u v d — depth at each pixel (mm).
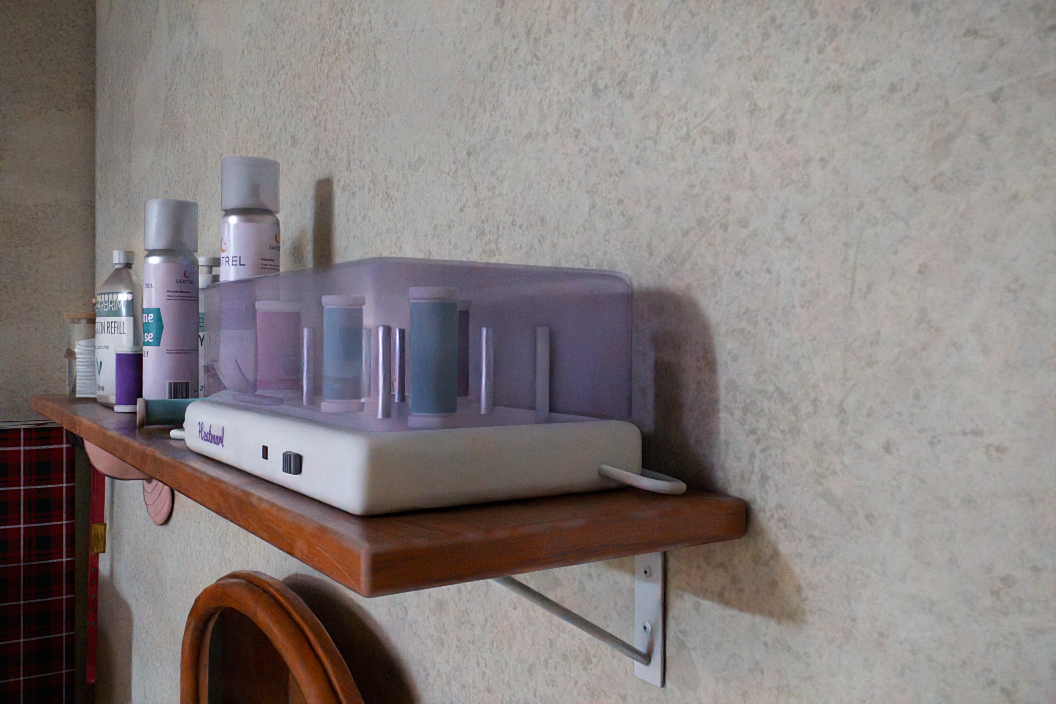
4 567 1810
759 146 443
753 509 446
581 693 559
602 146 542
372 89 806
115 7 1767
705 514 431
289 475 443
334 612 876
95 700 1942
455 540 357
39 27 1887
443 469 404
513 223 621
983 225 352
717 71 466
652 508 417
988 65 350
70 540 1874
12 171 1864
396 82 767
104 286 1007
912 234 376
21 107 1871
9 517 1814
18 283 1872
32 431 1833
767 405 439
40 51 1889
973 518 355
